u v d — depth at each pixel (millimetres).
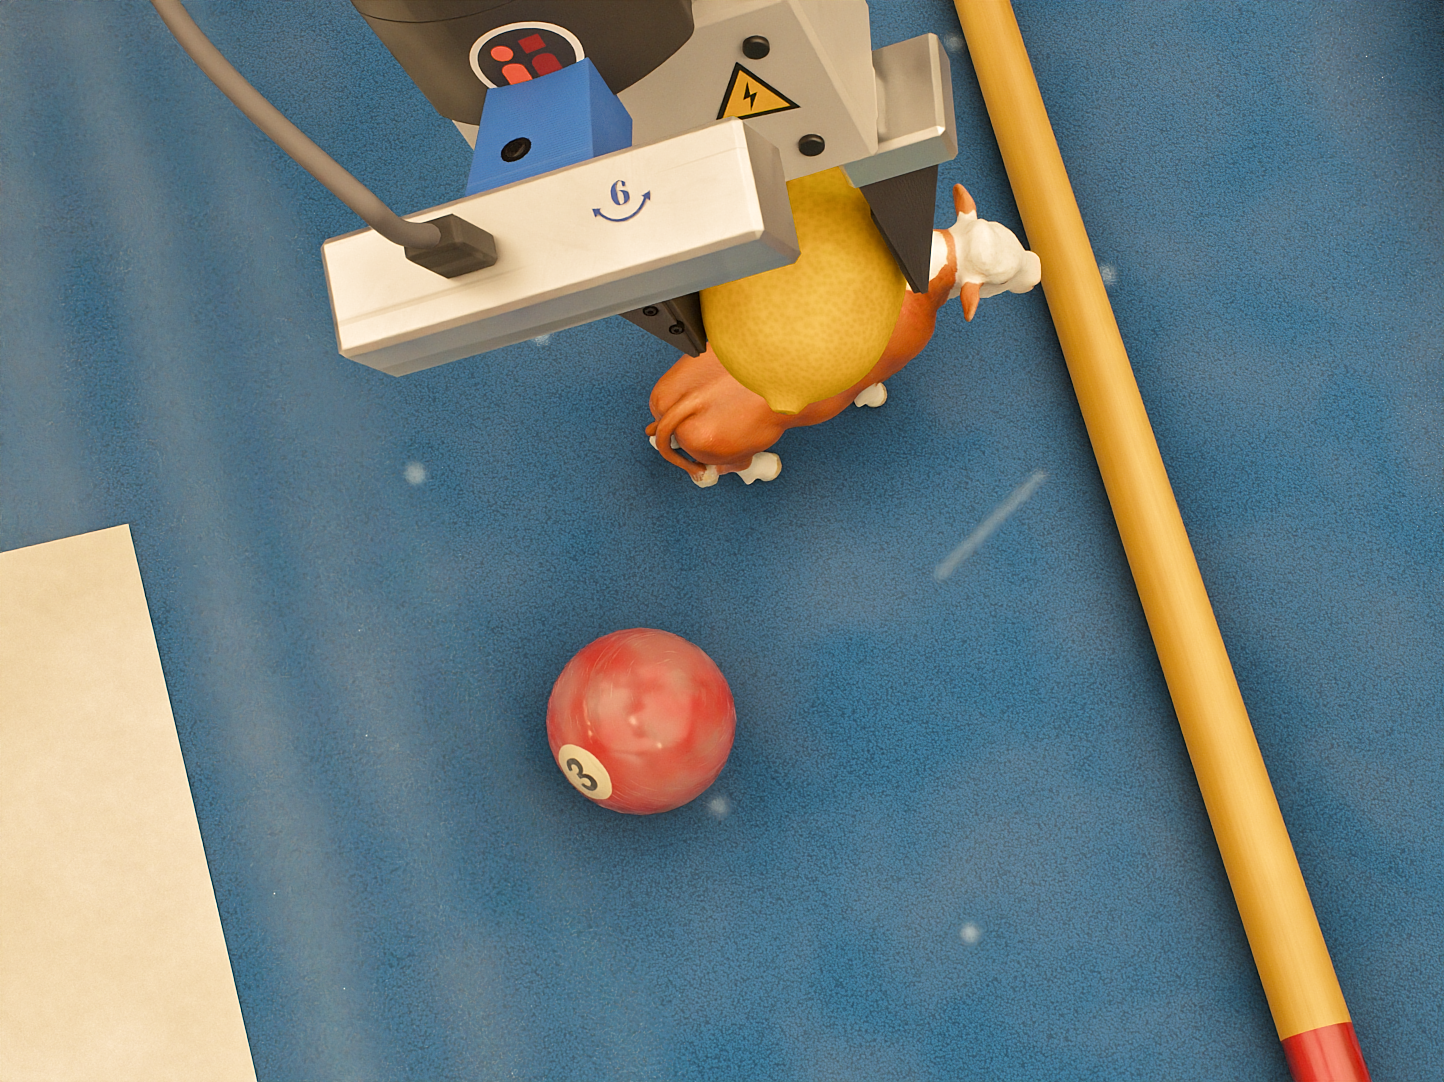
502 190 539
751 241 522
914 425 907
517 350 906
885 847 859
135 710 857
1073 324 904
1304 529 904
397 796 854
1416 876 868
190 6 940
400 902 843
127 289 904
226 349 899
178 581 872
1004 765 871
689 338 716
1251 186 945
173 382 894
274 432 891
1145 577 878
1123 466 887
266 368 898
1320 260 937
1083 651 885
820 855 857
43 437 885
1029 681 881
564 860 851
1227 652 889
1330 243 940
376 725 861
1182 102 954
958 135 944
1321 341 927
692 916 848
